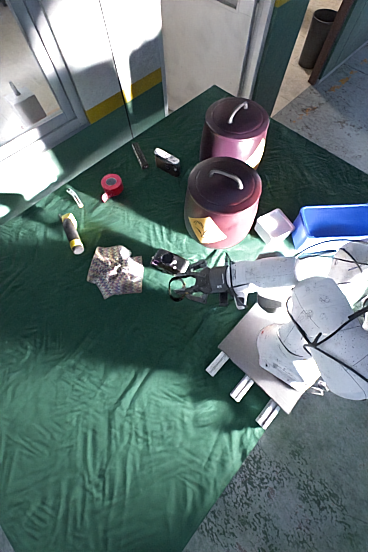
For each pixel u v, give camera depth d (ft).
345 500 4.463
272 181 3.735
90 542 2.146
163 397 2.578
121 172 3.783
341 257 2.072
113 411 2.524
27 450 2.394
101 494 2.268
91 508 2.231
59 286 3.050
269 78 6.338
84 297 2.997
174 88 7.743
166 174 3.773
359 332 1.502
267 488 4.511
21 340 2.794
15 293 3.011
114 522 2.195
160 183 3.702
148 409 2.534
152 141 4.052
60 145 3.413
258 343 2.655
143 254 3.232
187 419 2.501
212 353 2.755
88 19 2.733
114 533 2.168
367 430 4.879
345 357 1.454
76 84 3.058
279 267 1.889
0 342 2.784
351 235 2.876
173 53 6.873
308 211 3.006
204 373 2.673
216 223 2.616
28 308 2.939
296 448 4.749
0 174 3.155
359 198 3.622
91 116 3.468
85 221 3.428
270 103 7.309
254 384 2.633
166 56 7.102
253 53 5.572
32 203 3.684
